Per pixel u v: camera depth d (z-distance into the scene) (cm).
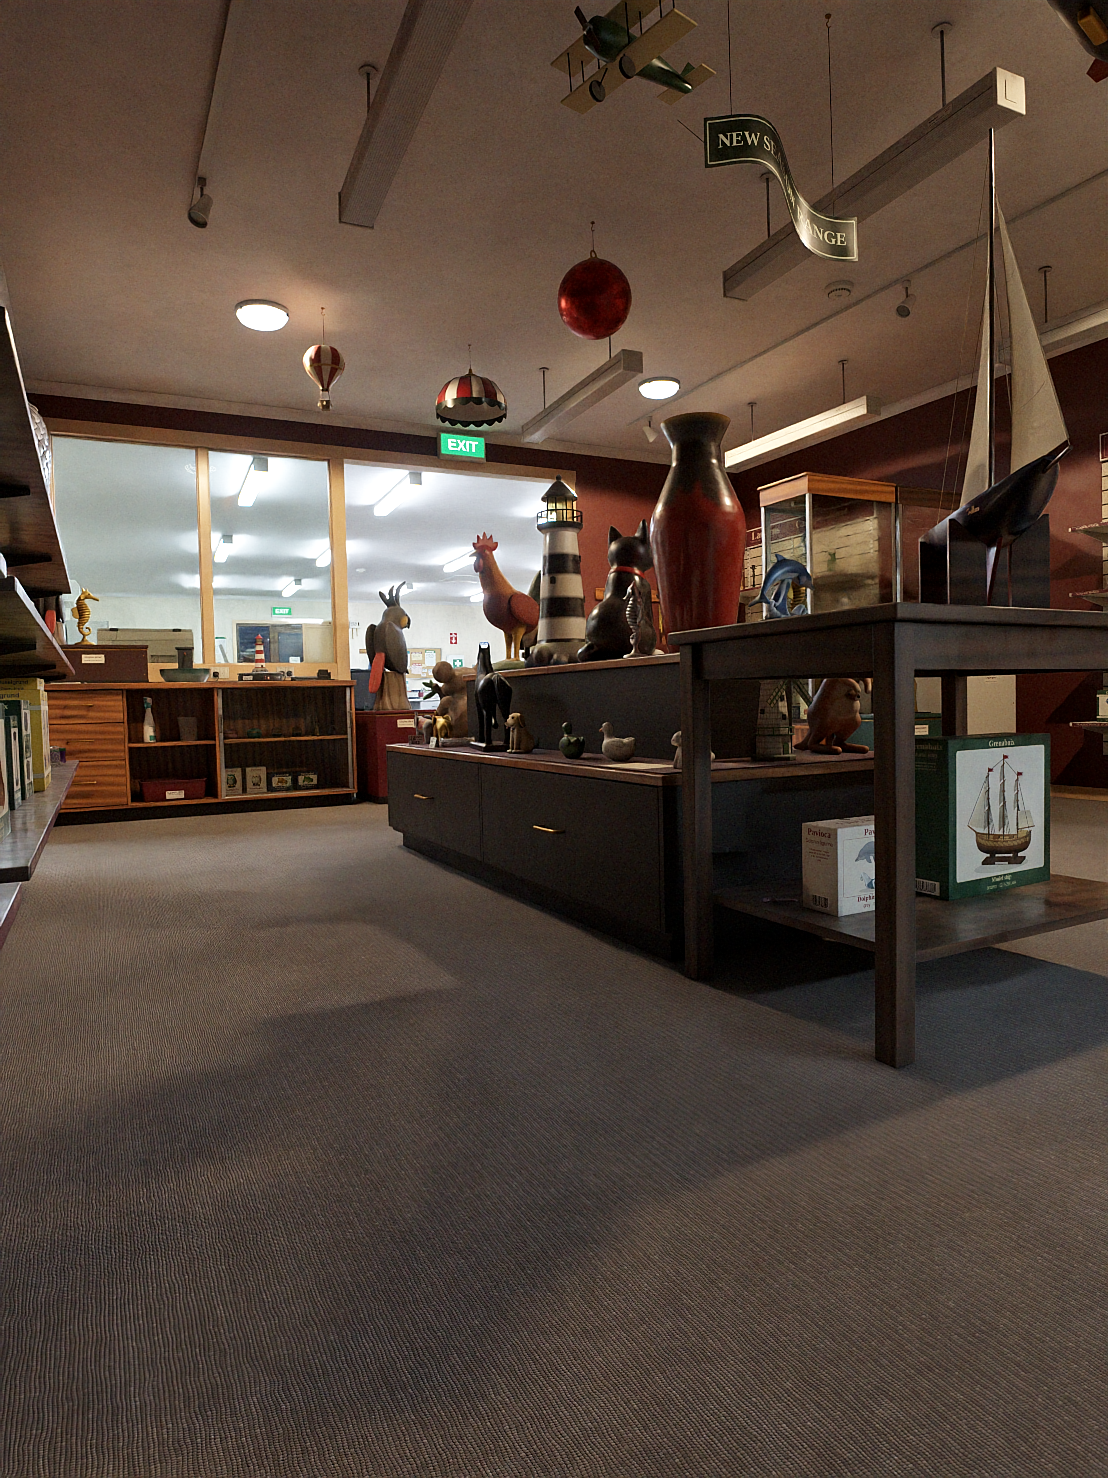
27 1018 182.7
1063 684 512.6
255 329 462.9
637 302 443.8
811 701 237.7
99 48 258.5
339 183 333.9
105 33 252.6
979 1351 83.1
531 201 350.3
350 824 476.7
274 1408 78.6
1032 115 300.0
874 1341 85.1
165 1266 99.5
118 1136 130.8
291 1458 73.1
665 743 252.0
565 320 366.9
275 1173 119.8
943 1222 104.4
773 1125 130.1
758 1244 101.5
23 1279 97.2
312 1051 162.7
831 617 155.0
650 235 378.7
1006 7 250.6
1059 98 290.9
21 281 400.3
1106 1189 109.8
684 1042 162.9
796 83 283.5
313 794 557.4
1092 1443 71.9
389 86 228.7
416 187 338.3
